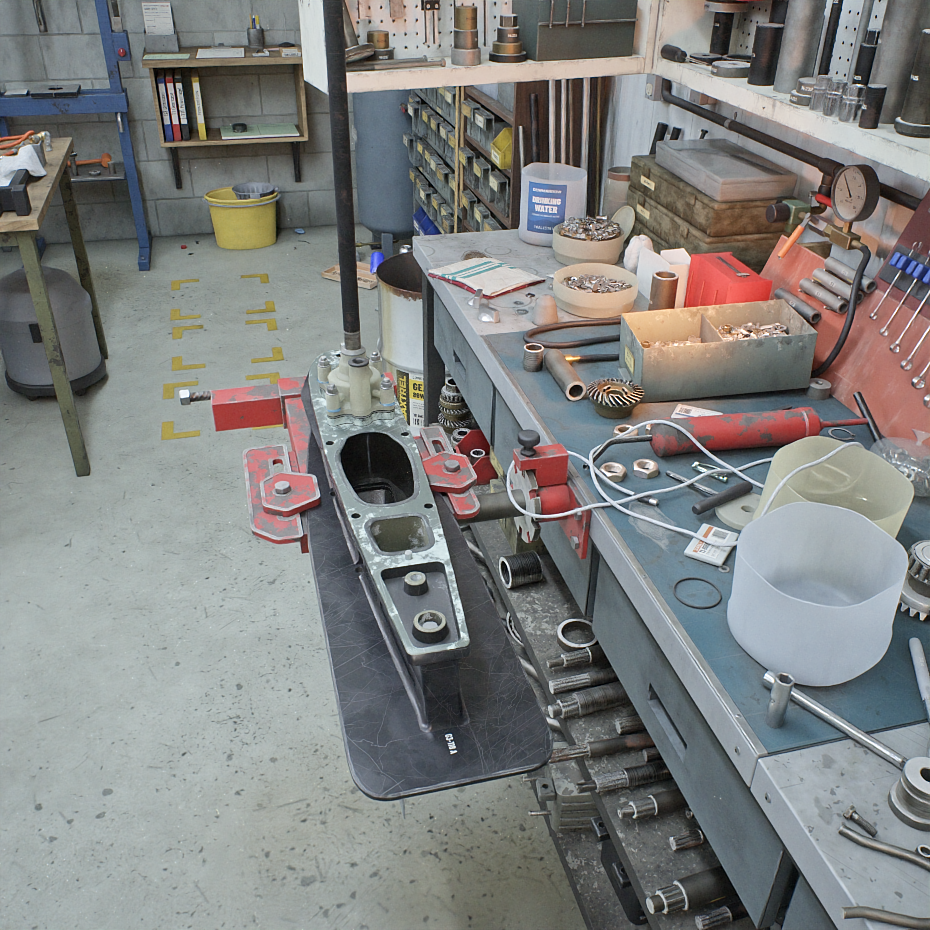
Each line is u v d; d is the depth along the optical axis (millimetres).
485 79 1865
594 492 1301
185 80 4659
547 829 1876
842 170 1600
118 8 4426
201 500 2870
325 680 2223
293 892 1752
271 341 3883
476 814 1905
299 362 3714
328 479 1244
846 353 1555
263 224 4833
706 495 1298
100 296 4287
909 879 798
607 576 1322
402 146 4345
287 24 4645
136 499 2870
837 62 1693
